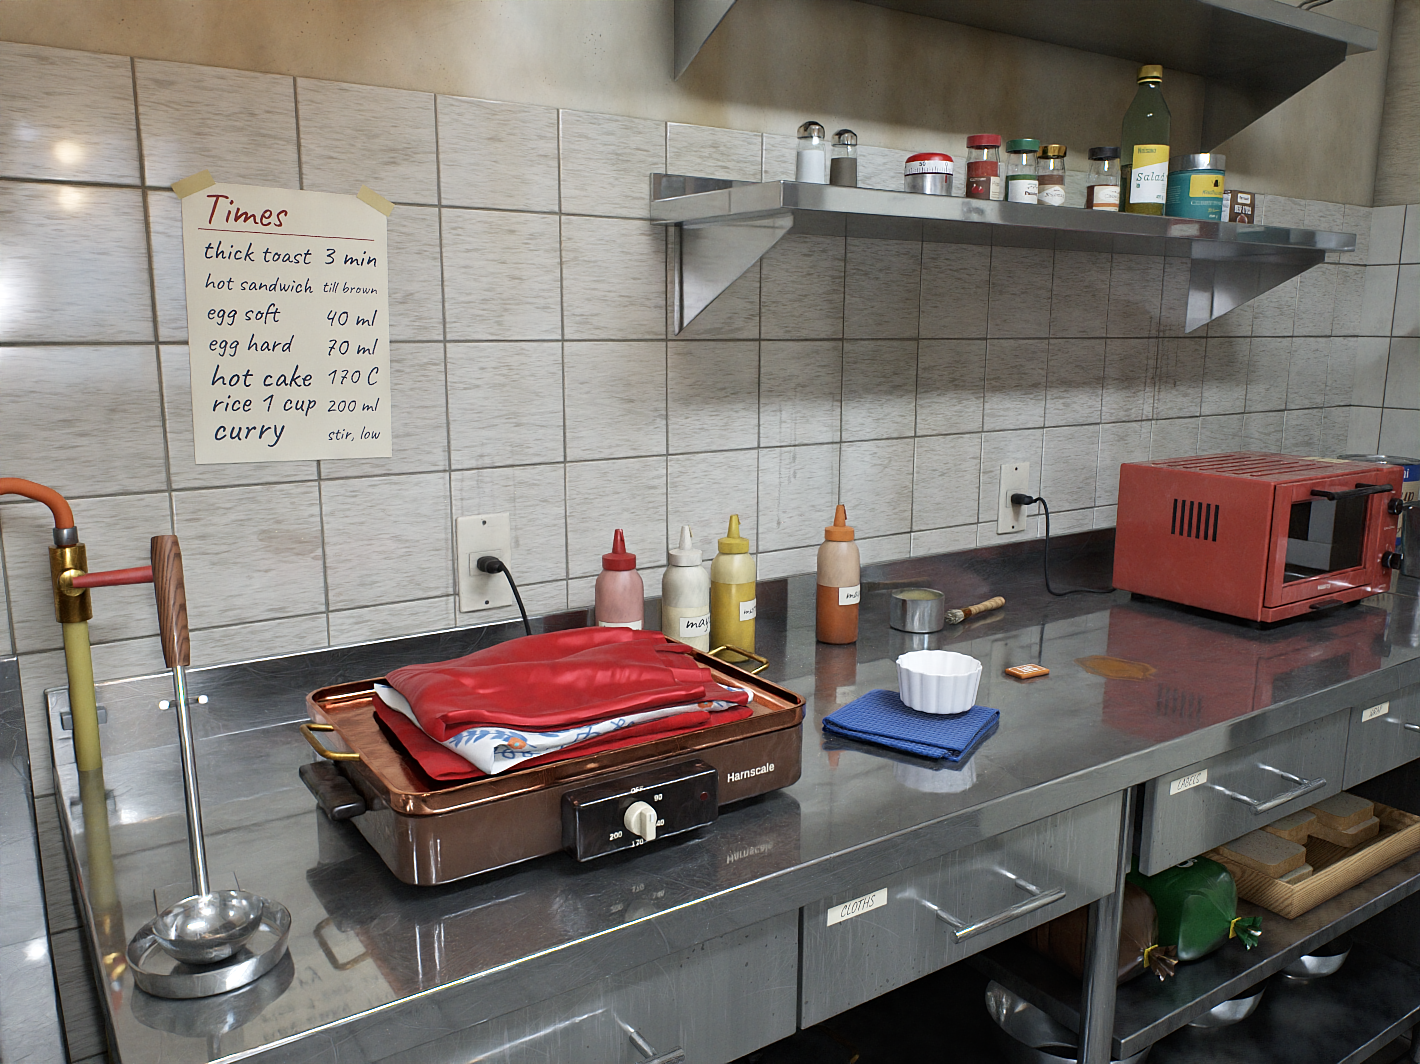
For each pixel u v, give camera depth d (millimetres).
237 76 1139
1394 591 1907
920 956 1057
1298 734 1399
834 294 1618
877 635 1622
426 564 1334
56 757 1131
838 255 1611
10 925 1132
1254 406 2276
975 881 1085
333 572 1273
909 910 1038
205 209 1140
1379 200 2404
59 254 1076
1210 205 1781
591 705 979
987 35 1711
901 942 1038
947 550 1835
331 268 1218
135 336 1124
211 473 1184
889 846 991
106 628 1151
